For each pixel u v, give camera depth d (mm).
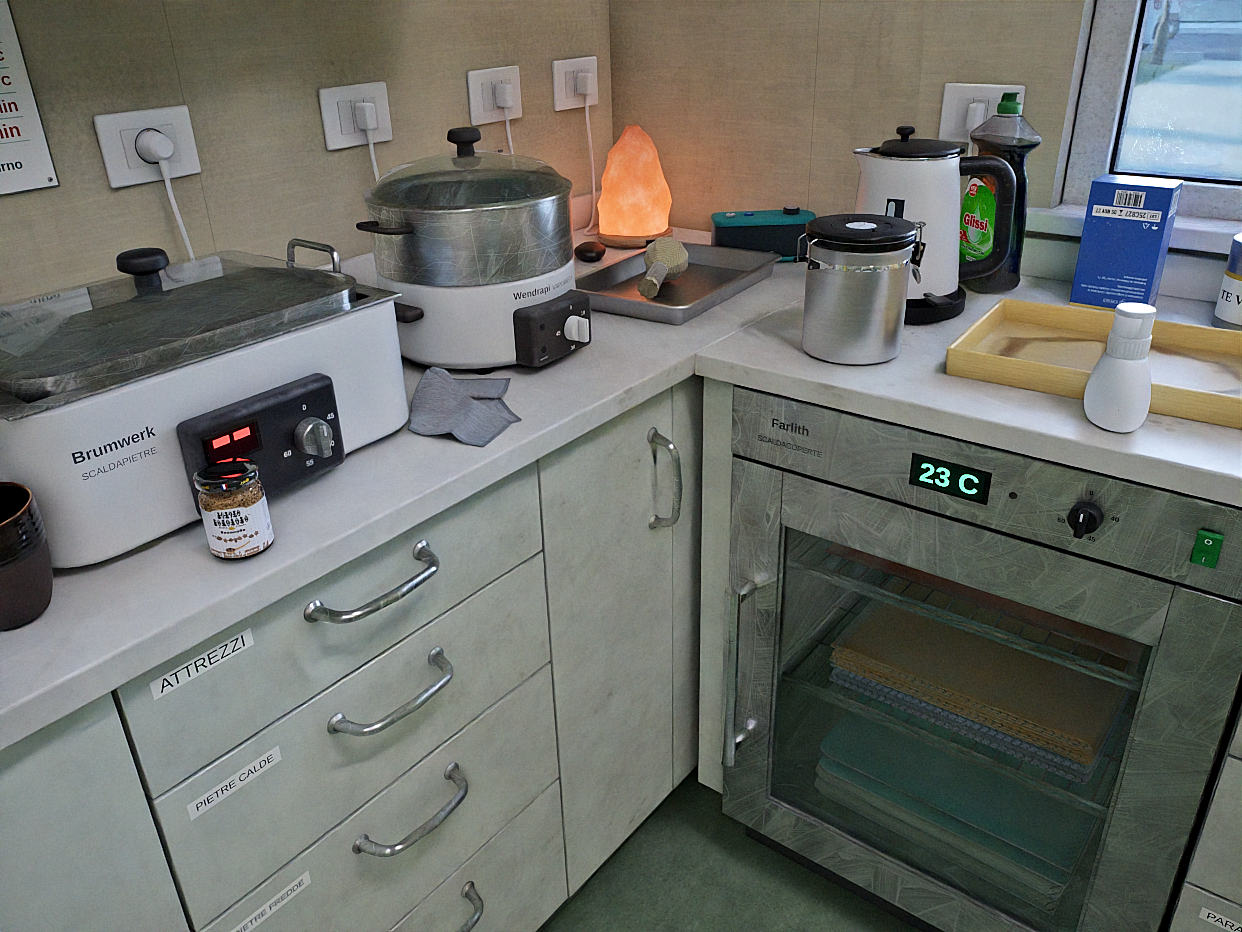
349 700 937
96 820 753
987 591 1112
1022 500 1041
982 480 1059
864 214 1207
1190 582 963
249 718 846
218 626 770
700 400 1317
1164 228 1254
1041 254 1468
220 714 820
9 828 699
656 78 1789
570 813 1324
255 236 1349
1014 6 1384
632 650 1344
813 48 1587
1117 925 1165
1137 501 966
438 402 1067
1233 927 1088
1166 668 1011
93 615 748
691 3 1691
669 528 1339
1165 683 1017
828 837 1418
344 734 943
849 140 1607
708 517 1351
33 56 1080
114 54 1145
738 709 1435
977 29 1425
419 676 1008
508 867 1236
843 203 1654
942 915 1335
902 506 1136
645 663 1383
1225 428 988
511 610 1103
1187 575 963
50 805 720
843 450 1157
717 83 1717
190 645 754
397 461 976
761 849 1609
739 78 1687
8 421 730
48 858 729
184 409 819
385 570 930
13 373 758
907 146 1259
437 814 1026
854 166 1618
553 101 1744
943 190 1256
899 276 1136
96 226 1179
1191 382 1081
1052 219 1425
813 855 1452
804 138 1654
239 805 862
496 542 1051
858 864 1400
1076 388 1059
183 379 811
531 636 1147
